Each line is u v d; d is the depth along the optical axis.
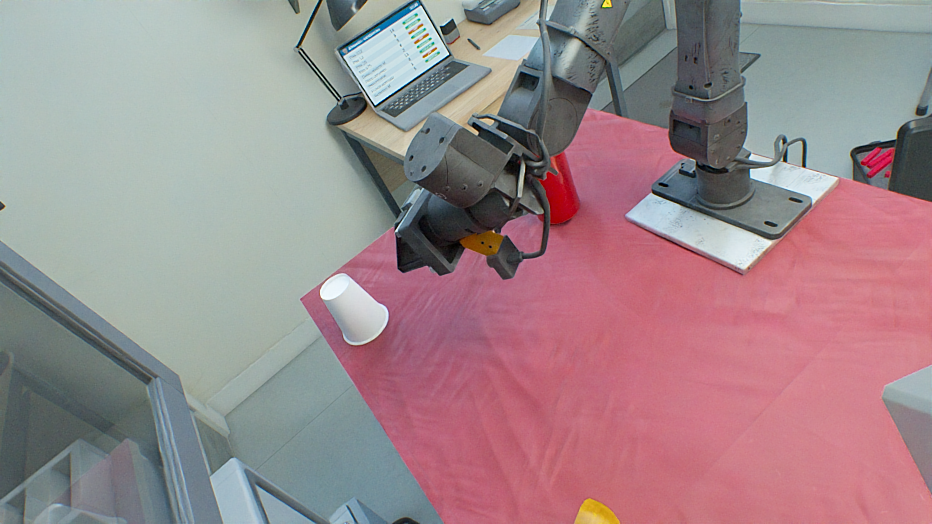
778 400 0.507
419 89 1.690
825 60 2.186
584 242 0.756
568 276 0.723
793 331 0.548
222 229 1.840
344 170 2.014
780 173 0.688
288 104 1.805
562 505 0.519
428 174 0.443
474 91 1.562
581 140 0.932
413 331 0.766
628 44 2.761
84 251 1.628
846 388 0.491
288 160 1.878
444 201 0.534
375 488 1.622
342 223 2.095
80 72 1.457
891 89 1.930
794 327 0.551
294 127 1.846
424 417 0.655
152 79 1.558
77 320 0.542
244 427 2.026
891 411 0.088
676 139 0.628
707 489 0.479
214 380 2.040
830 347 0.522
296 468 1.793
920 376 0.086
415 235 0.533
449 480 0.583
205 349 1.972
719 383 0.541
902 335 0.504
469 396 0.650
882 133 1.806
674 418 0.535
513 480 0.555
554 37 0.465
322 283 0.938
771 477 0.465
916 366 0.481
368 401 0.708
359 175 2.057
